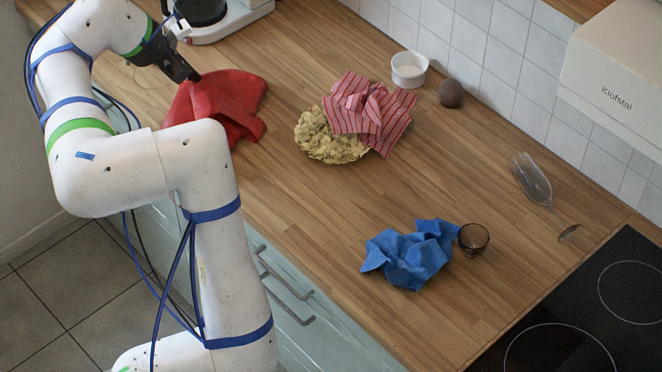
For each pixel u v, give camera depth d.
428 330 1.880
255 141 2.176
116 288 3.028
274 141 2.187
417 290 1.935
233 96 2.207
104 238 3.148
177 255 1.629
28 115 2.793
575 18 1.620
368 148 2.137
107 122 1.682
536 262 1.979
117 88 2.293
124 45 1.925
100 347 2.897
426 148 2.174
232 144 2.138
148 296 3.009
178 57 2.052
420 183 2.110
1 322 2.951
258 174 2.127
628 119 1.275
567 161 2.146
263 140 2.189
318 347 2.247
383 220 2.047
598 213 2.058
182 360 1.742
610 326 1.878
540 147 2.175
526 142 2.185
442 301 1.921
